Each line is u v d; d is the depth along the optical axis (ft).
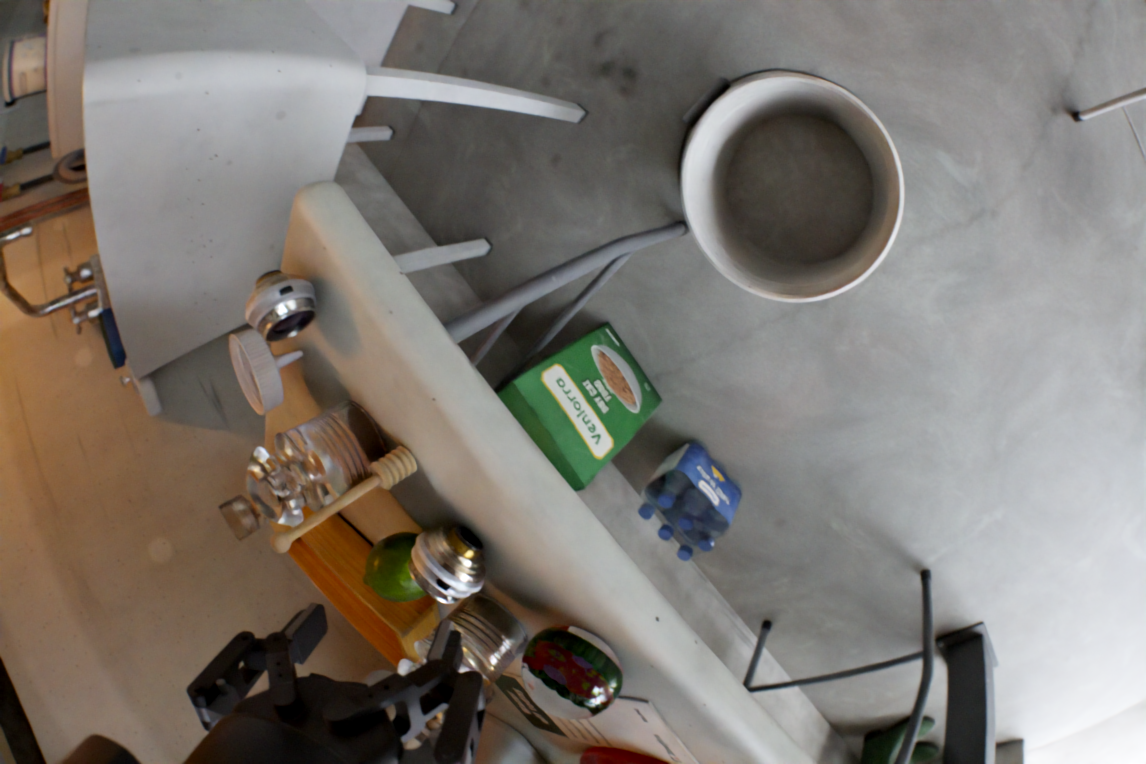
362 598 1.166
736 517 3.363
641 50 2.406
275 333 0.888
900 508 2.525
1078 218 1.261
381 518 1.212
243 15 1.109
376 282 0.839
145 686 1.188
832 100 1.464
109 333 1.666
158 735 1.085
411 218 4.087
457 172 3.623
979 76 1.358
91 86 0.592
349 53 1.392
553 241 3.367
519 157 3.233
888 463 2.496
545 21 2.637
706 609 3.564
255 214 1.569
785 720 3.289
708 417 3.191
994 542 2.112
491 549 0.909
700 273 2.825
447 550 0.840
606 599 0.771
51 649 0.914
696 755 0.839
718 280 2.773
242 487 2.073
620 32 2.417
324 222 0.846
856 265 1.689
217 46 0.928
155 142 0.917
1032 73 1.129
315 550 1.278
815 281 1.883
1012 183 1.482
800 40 1.875
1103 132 0.944
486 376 3.595
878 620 2.873
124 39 0.674
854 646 3.088
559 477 0.852
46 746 0.587
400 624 1.118
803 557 3.123
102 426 1.655
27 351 1.421
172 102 0.865
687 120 1.787
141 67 0.708
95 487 1.494
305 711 0.450
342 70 1.344
